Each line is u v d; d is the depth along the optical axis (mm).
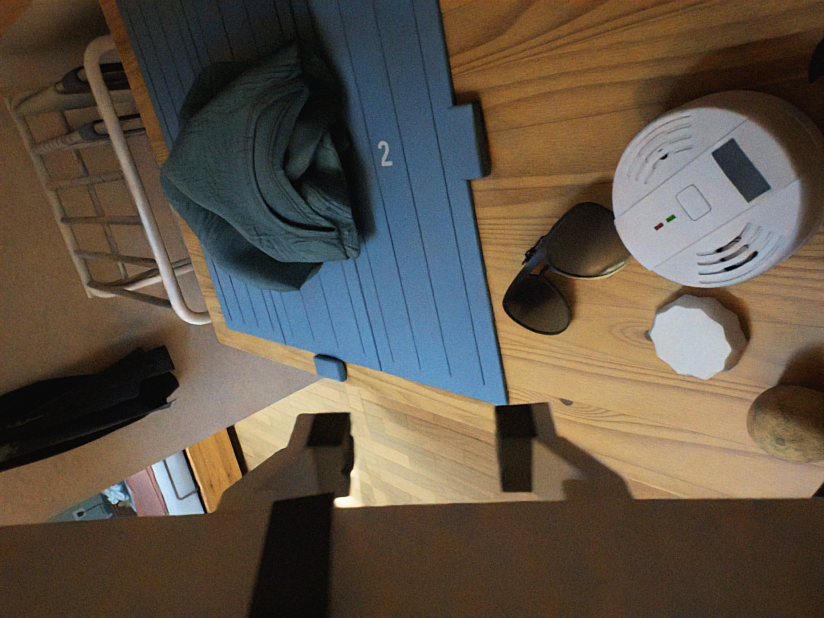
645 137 387
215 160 703
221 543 124
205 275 1100
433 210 596
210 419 2284
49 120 1882
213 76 721
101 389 1882
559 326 533
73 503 2035
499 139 515
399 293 685
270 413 3539
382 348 751
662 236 399
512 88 488
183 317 1137
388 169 624
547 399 582
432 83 540
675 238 393
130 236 2047
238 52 750
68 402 1848
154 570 120
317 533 120
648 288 463
